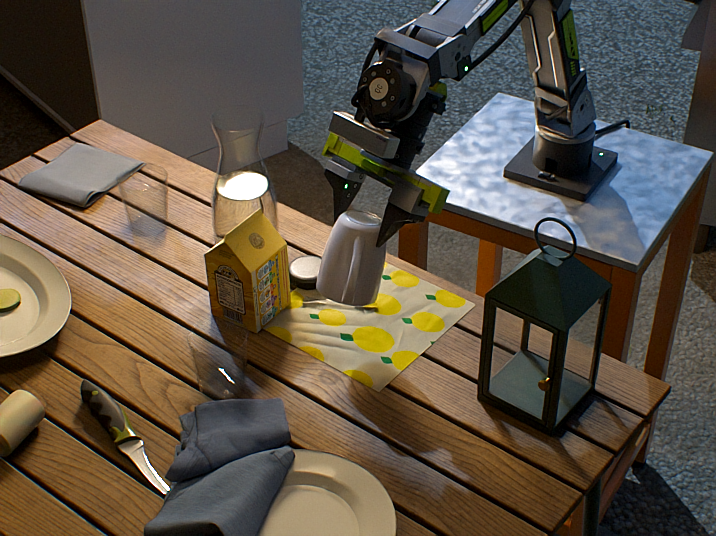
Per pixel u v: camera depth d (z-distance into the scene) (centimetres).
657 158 187.1
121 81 281.7
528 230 171.2
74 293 160.9
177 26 284.5
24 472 134.8
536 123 178.5
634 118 344.8
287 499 130.2
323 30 392.3
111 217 176.0
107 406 139.3
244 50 301.9
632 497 225.0
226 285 152.0
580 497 131.6
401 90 132.0
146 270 165.3
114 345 152.1
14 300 157.5
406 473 134.1
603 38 388.0
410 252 186.5
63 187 179.5
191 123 302.2
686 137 269.9
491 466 135.1
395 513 129.3
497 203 176.4
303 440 138.3
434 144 332.1
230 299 153.1
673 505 223.4
